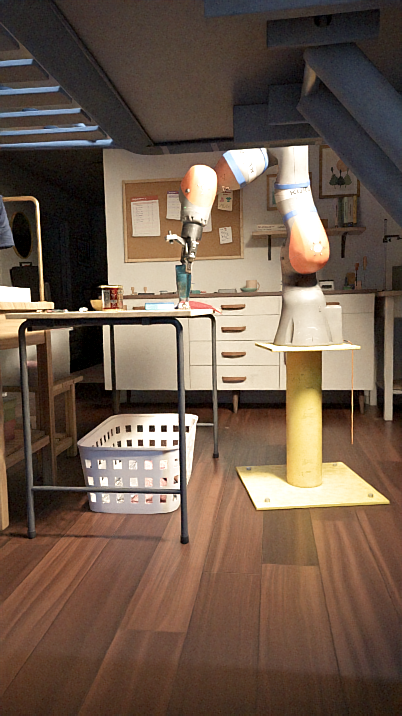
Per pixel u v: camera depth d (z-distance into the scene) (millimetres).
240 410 3744
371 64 257
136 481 1988
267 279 3929
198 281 3999
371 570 1472
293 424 2097
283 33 248
